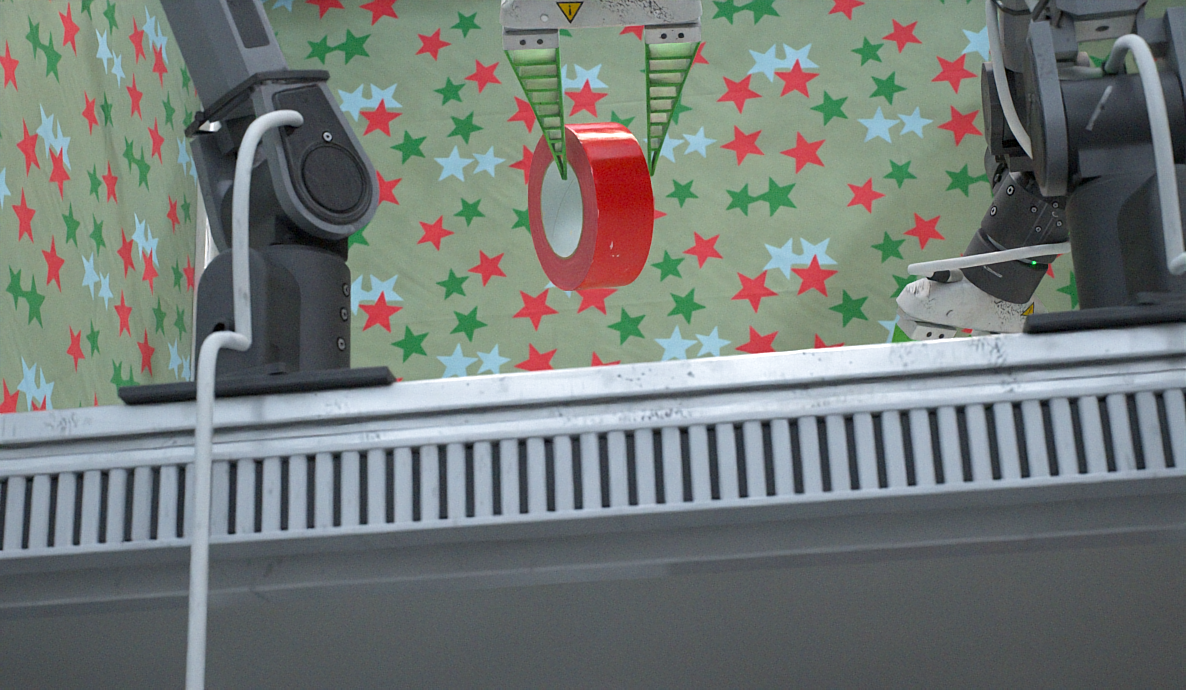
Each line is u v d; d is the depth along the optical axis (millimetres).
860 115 2227
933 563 1019
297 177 973
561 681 1326
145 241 2060
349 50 2350
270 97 980
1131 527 837
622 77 2287
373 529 839
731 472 828
